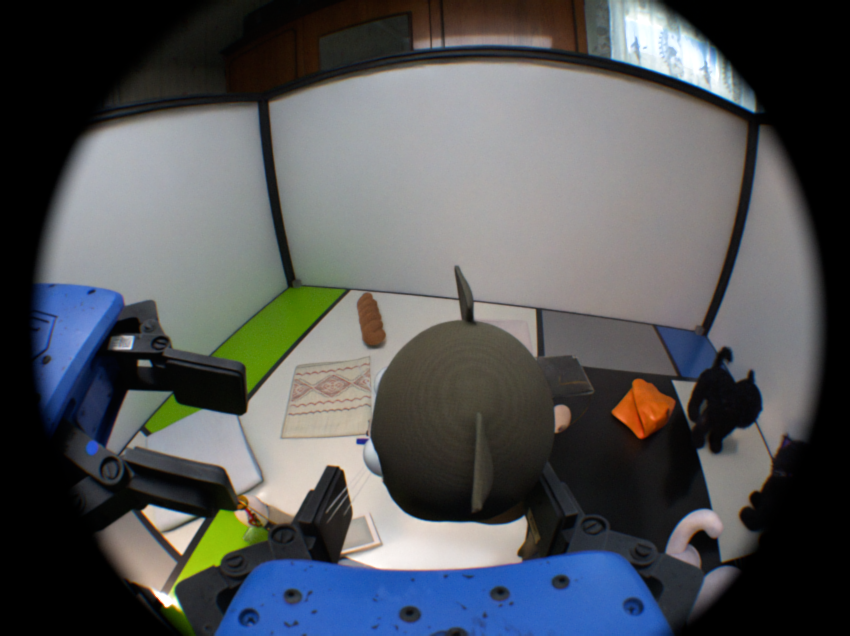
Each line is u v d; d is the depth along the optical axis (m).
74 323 0.060
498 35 0.617
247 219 0.879
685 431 0.484
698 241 0.648
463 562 0.354
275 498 0.438
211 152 0.644
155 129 0.426
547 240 0.827
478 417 0.070
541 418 0.080
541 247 0.845
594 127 0.601
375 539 0.374
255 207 0.902
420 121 0.727
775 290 0.407
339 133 0.796
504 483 0.072
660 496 0.379
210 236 0.738
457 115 0.693
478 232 0.877
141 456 0.058
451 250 0.933
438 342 0.092
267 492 0.446
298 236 1.052
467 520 0.078
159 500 0.059
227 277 0.841
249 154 0.799
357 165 0.848
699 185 0.559
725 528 0.266
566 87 0.561
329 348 0.816
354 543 0.366
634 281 0.800
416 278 1.022
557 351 0.766
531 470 0.076
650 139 0.555
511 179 0.760
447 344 0.090
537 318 0.903
